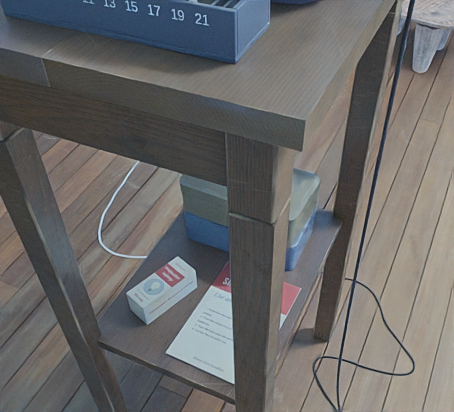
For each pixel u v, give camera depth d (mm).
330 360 1281
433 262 1482
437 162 1778
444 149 1824
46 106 480
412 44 2334
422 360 1274
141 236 1583
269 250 469
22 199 597
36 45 390
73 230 1608
